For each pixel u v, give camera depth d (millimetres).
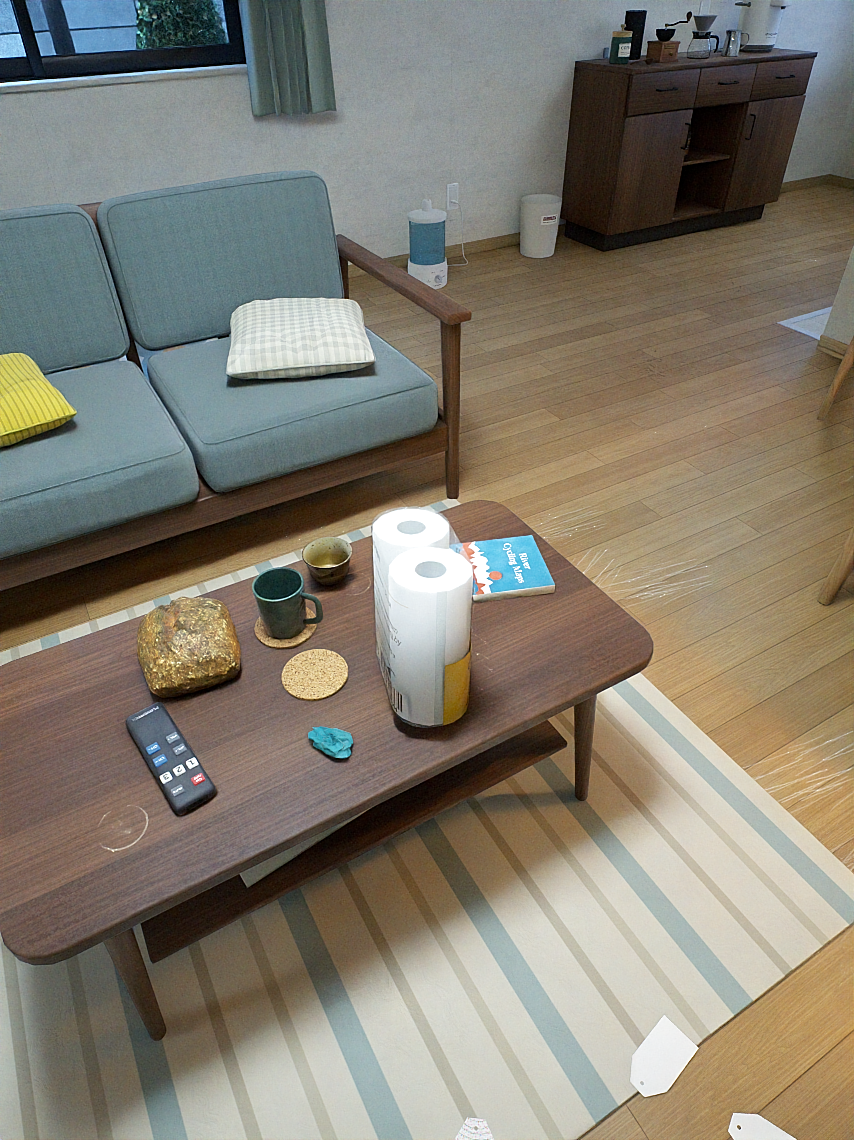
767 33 3785
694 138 4139
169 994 1137
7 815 925
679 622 1759
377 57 3189
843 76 4585
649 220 3906
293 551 1993
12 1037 1093
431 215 3345
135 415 1750
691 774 1428
